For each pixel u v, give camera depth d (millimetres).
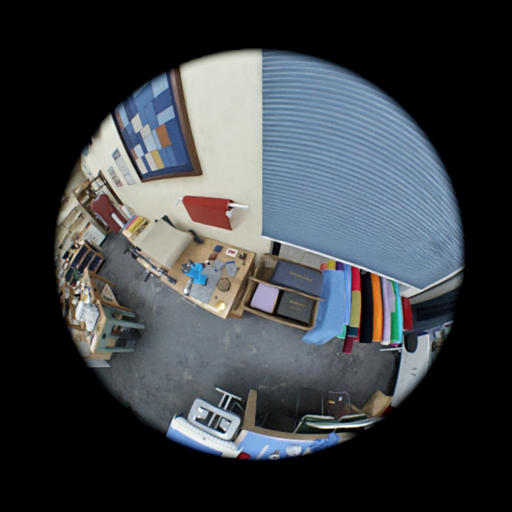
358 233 465
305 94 151
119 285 1548
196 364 1042
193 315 1408
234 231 891
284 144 309
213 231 1001
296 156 332
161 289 1590
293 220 579
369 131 160
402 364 594
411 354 552
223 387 901
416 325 480
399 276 515
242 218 744
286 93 164
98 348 421
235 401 797
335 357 1056
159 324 1279
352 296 686
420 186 165
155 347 1076
